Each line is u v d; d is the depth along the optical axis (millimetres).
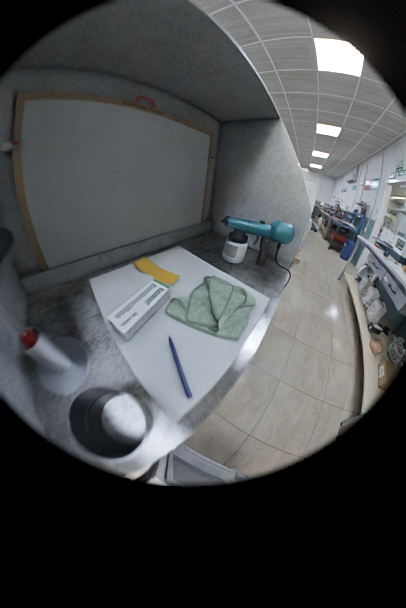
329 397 310
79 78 175
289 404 396
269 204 612
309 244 2946
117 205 430
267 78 1165
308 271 1850
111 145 336
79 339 217
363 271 1157
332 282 1558
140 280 425
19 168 170
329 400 289
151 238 583
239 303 339
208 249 684
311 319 1033
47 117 170
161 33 108
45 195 251
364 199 2081
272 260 631
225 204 793
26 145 162
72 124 229
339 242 2869
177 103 436
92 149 302
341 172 4145
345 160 2787
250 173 636
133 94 313
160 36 117
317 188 488
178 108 451
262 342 893
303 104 1438
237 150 644
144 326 282
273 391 515
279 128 461
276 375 620
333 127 1597
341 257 2319
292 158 472
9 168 156
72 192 308
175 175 561
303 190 480
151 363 206
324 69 499
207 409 137
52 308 259
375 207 1515
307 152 3820
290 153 470
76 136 253
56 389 96
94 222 390
